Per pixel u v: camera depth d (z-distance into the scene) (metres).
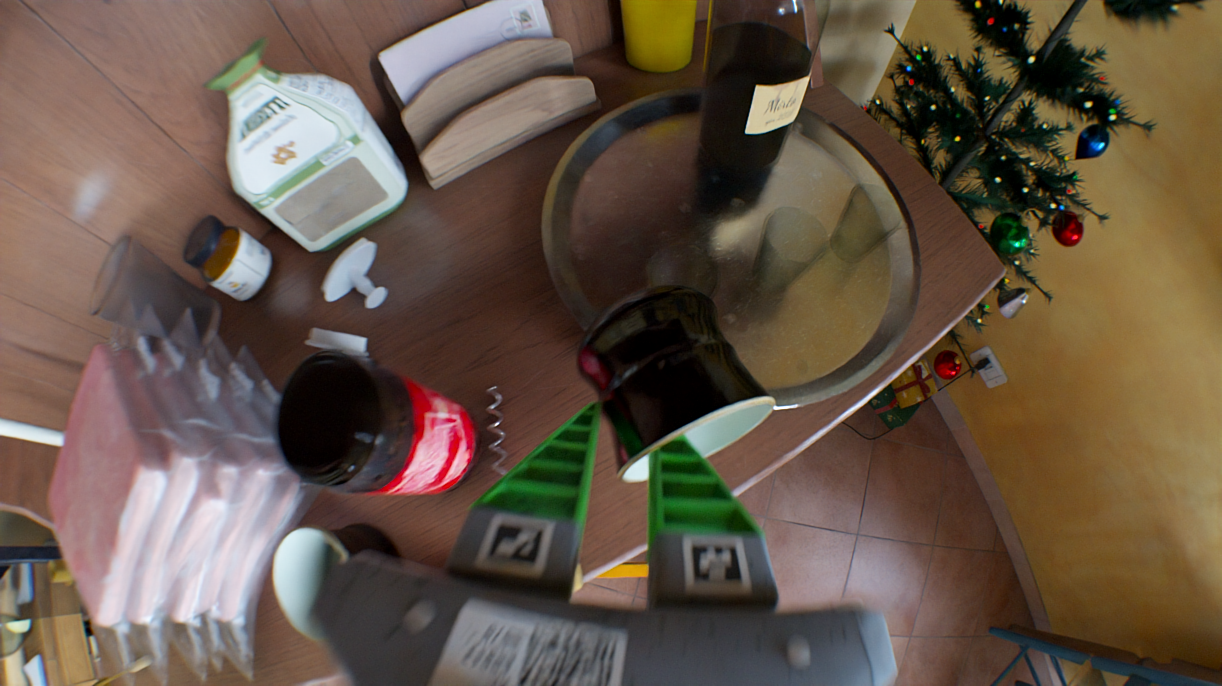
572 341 0.298
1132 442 0.421
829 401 0.268
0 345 0.152
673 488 0.137
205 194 0.280
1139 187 0.286
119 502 0.129
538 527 0.109
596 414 0.169
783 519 1.048
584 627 0.078
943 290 0.286
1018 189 0.306
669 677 0.068
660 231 0.319
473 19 0.290
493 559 0.097
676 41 0.347
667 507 0.124
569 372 0.290
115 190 0.194
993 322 0.767
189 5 0.138
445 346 0.305
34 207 0.130
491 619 0.077
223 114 0.234
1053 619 0.699
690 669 0.069
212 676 0.216
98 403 0.145
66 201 0.155
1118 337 0.422
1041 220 0.264
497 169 0.358
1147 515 0.383
